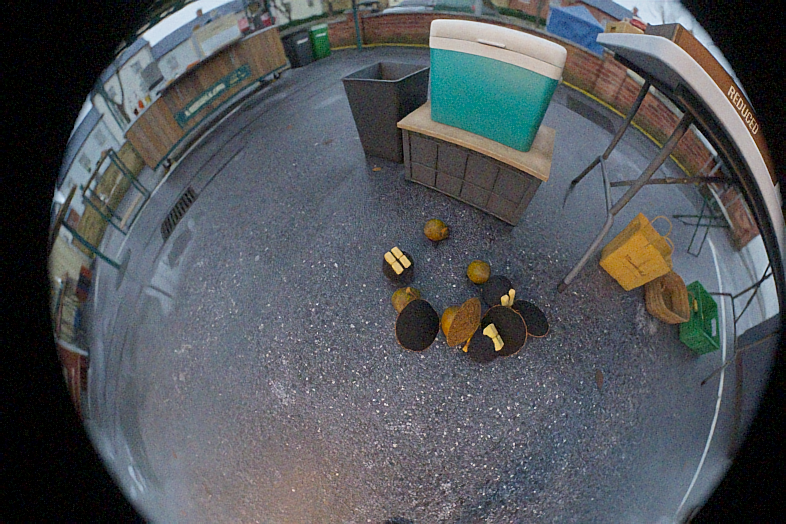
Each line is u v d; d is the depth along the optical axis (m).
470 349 0.528
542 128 0.640
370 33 2.341
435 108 0.575
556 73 0.308
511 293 0.571
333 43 2.672
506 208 0.720
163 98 0.717
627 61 0.271
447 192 0.817
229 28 0.845
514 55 0.321
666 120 1.118
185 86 0.900
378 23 2.124
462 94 0.490
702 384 0.347
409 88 0.630
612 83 1.357
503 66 0.362
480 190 0.720
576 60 1.460
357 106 0.708
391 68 0.712
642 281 0.548
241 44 1.153
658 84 0.186
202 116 1.379
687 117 0.121
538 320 0.581
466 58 0.386
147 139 0.801
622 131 0.445
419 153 0.716
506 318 0.548
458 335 0.519
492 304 0.596
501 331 0.557
